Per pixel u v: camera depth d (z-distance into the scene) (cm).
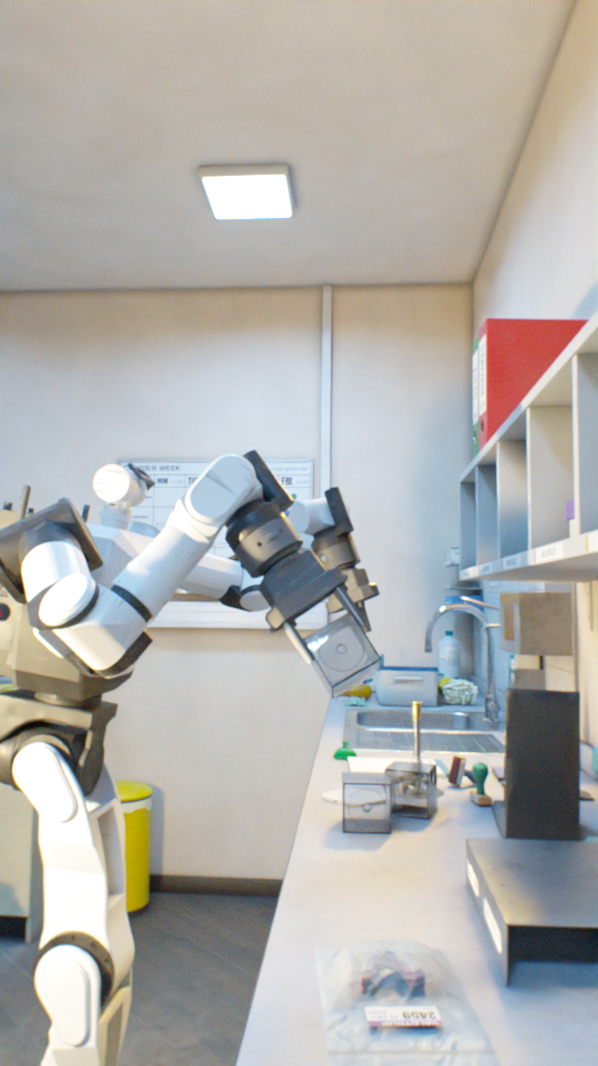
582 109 185.1
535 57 211.5
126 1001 145.5
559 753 117.9
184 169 270.0
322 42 207.4
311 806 141.2
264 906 332.7
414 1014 68.3
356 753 184.9
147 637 104.4
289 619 105.2
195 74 220.8
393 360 361.3
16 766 137.0
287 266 346.0
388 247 326.7
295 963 79.8
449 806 142.8
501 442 138.0
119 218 305.1
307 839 121.7
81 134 250.1
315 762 179.6
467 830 127.8
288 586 105.1
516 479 137.2
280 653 353.3
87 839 135.2
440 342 360.3
